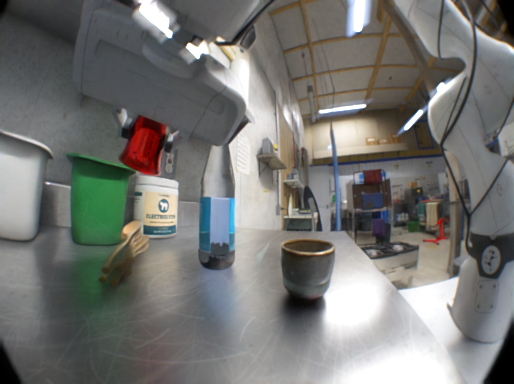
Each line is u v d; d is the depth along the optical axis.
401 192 4.485
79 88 0.065
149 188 0.342
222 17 0.071
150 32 0.089
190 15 0.061
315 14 2.461
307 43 3.301
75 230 0.141
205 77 0.109
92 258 0.131
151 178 0.348
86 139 0.261
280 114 2.531
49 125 0.139
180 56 0.099
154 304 0.103
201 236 0.217
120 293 0.097
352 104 5.457
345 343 0.064
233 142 1.059
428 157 3.758
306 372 0.052
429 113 0.144
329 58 3.617
